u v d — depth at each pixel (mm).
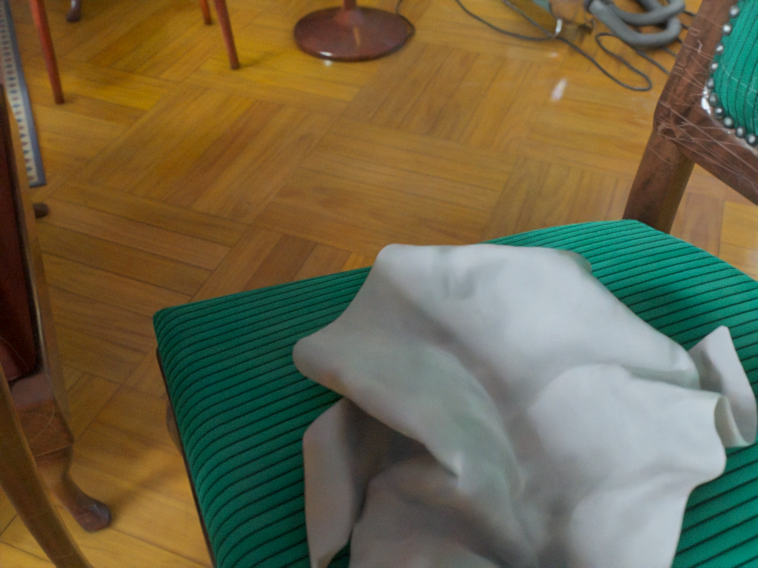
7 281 760
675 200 650
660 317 515
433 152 1546
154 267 1299
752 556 401
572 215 1402
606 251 579
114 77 1760
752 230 1372
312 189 1456
